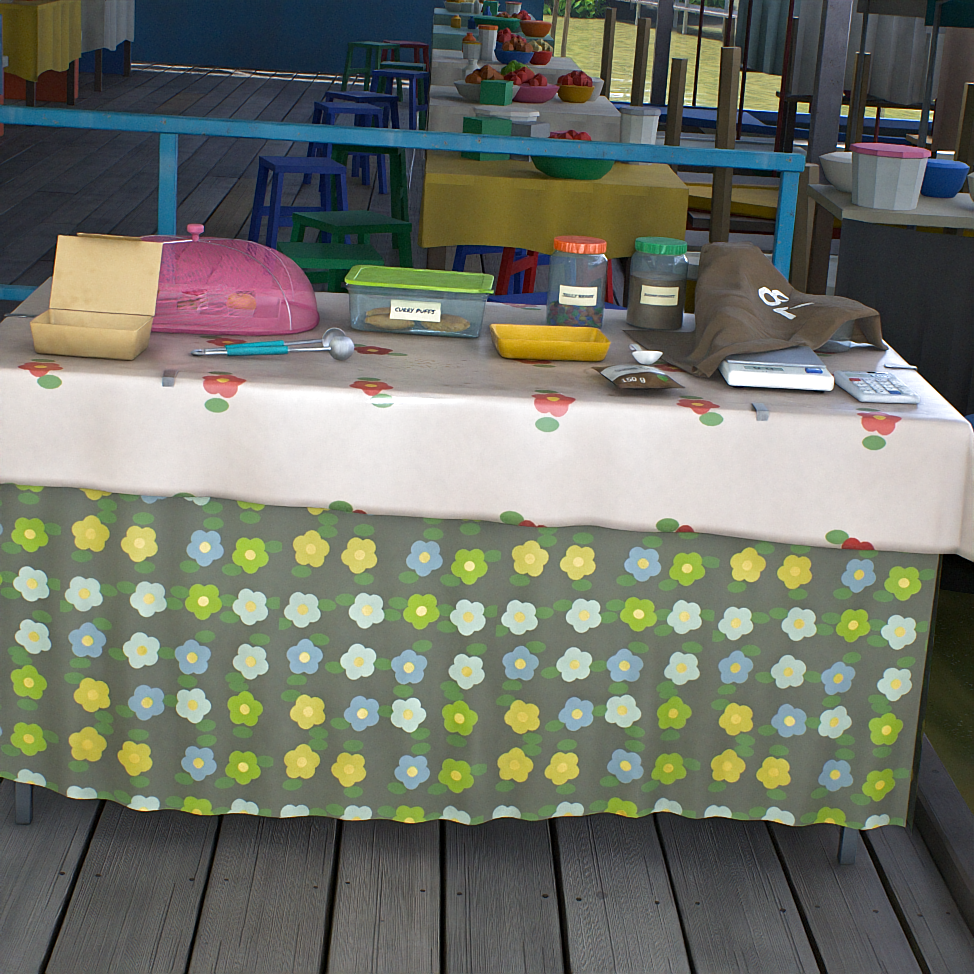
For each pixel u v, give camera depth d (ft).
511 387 10.395
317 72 62.037
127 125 16.001
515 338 11.396
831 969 10.014
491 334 11.306
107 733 10.672
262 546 10.392
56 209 32.325
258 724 10.638
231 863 10.708
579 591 10.499
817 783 10.790
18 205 32.380
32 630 10.503
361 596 10.485
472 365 10.844
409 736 10.661
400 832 11.205
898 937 10.381
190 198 34.358
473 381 10.481
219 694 10.609
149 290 10.749
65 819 11.104
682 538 10.450
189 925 10.050
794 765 10.757
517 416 10.186
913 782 10.967
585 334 11.448
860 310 11.648
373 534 10.406
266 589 10.449
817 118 32.088
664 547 10.432
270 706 10.606
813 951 10.303
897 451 10.264
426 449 10.204
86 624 10.503
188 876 10.554
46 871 10.501
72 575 10.407
